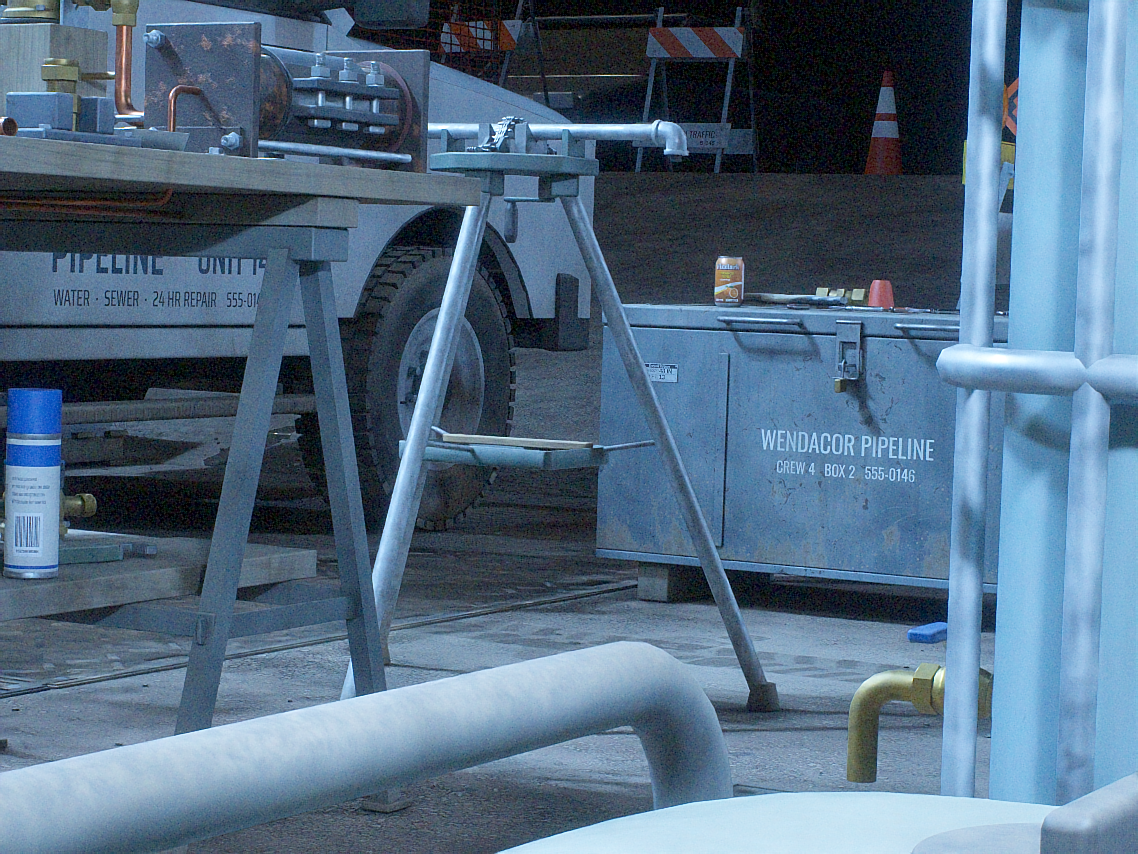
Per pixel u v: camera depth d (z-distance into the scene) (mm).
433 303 7502
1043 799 1132
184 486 8829
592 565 6797
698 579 6226
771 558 5942
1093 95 1080
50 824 620
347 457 3516
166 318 6451
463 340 7716
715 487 6000
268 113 3354
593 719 847
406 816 3634
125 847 646
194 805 666
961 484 1199
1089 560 1088
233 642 5181
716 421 5998
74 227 3549
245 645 5171
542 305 8023
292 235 3377
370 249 7206
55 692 4568
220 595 3294
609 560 6972
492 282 7777
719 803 794
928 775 4058
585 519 8120
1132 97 1096
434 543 7267
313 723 721
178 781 663
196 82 3319
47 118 2974
